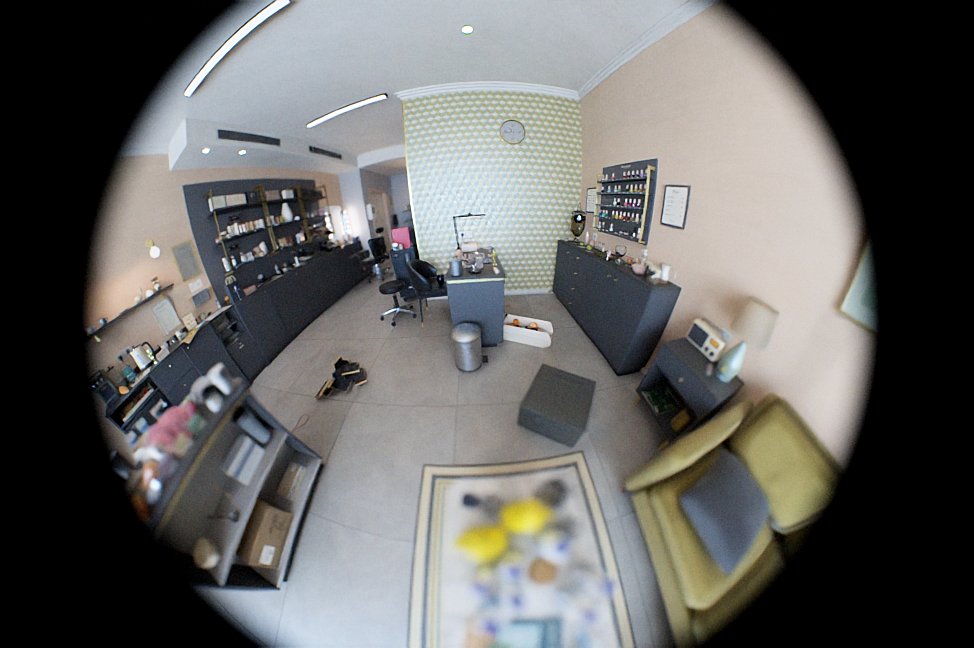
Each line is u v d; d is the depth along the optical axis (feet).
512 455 3.284
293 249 7.869
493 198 7.290
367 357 5.983
